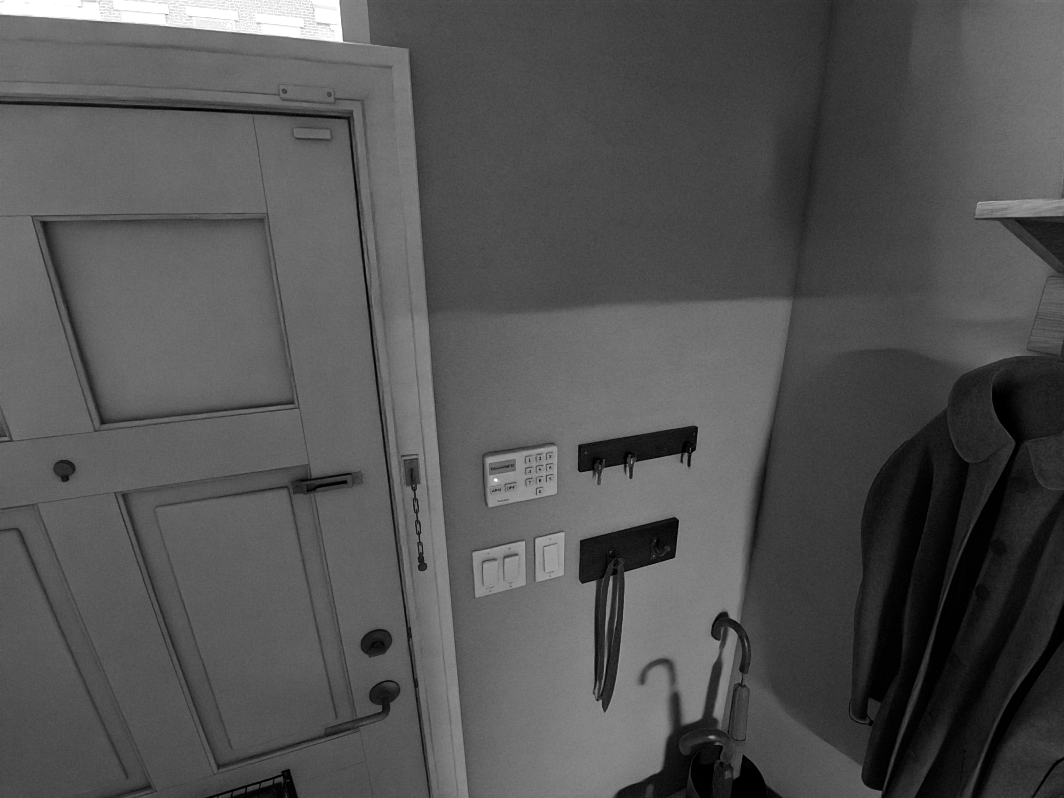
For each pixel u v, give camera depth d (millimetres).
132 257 639
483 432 892
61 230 602
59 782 795
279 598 847
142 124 588
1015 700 657
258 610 839
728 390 1085
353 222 711
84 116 565
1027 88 647
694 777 1343
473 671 1055
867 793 1024
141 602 757
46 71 535
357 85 653
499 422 898
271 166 653
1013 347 706
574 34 745
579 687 1198
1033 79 639
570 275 863
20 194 563
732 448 1145
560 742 1236
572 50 751
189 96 588
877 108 847
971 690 707
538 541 1004
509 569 992
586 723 1251
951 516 717
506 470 906
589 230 851
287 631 871
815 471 1074
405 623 953
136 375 680
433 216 750
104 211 600
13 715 736
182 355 695
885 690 930
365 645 921
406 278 750
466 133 732
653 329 962
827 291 993
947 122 748
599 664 1150
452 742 1074
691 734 995
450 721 1052
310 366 748
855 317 942
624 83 796
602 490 1036
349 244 718
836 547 1043
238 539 791
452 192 750
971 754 704
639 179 857
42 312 606
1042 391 629
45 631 720
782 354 1115
